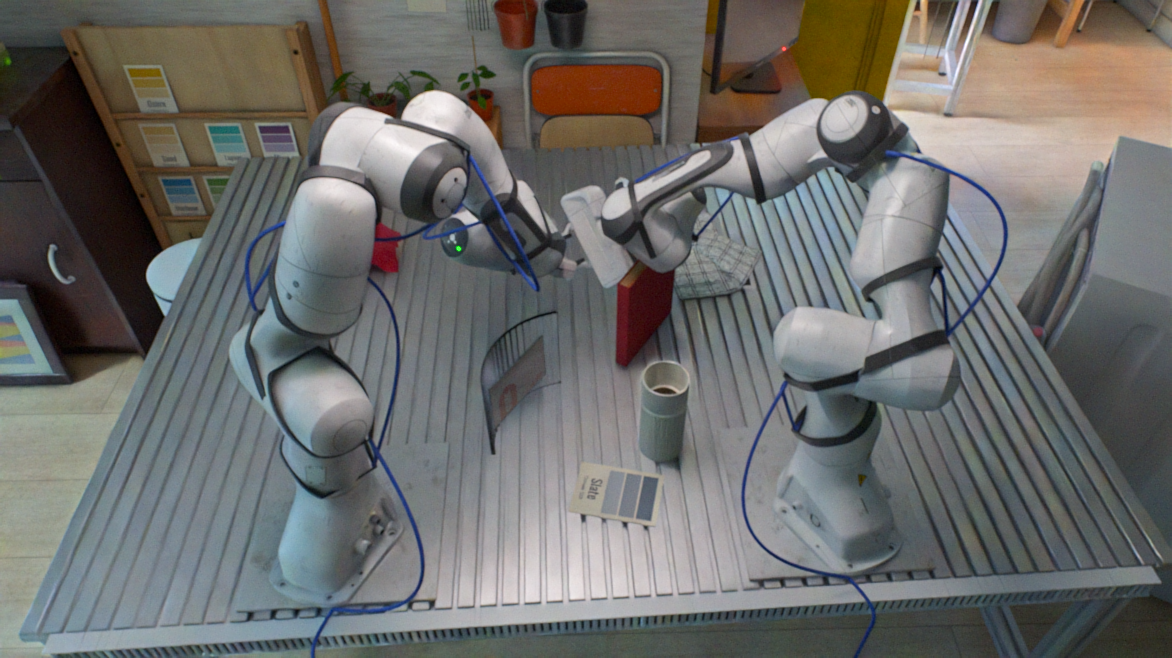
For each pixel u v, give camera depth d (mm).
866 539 1266
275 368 1065
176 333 1666
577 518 1358
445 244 1403
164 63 2234
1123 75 4102
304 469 1155
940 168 1109
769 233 1940
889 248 1115
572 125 2433
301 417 1026
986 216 3237
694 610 1246
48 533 2181
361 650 1958
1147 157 1940
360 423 1050
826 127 1164
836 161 1183
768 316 1717
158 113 2322
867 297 1153
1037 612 2040
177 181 2496
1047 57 4240
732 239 1903
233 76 2266
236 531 1336
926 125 3737
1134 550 1324
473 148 1124
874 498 1276
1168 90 3993
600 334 1673
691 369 1604
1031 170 3476
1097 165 1976
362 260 1013
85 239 2299
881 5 3099
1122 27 4509
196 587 1265
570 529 1343
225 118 2355
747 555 1301
